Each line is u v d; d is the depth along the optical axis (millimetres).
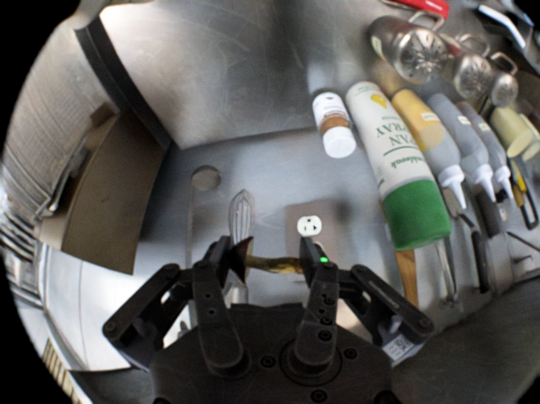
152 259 306
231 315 59
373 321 73
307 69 208
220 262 97
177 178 397
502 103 113
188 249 266
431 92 219
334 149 212
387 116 181
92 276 287
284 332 55
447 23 97
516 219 245
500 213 223
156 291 60
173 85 195
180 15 104
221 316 52
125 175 218
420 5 84
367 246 286
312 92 243
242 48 170
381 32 124
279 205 335
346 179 347
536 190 258
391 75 206
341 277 95
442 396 52
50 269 289
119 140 197
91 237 140
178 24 114
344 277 95
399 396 82
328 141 203
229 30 144
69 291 251
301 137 410
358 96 217
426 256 263
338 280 92
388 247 280
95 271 294
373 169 191
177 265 82
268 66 200
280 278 277
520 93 120
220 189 365
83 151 143
